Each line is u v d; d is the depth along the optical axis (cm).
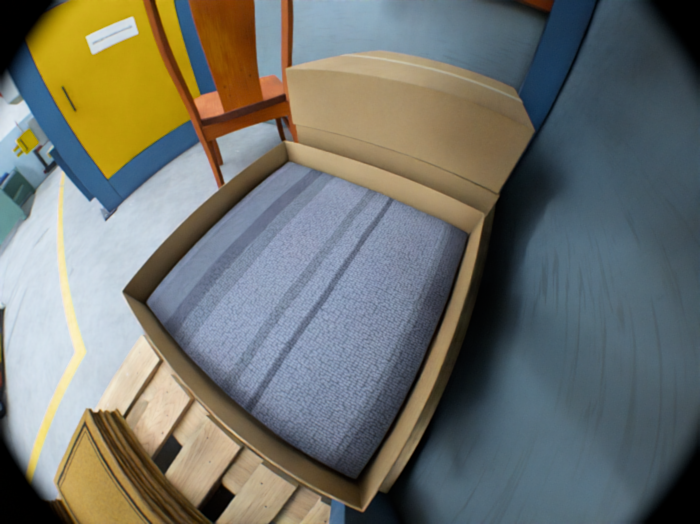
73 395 35.9
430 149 38.1
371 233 42.4
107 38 34.5
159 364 43.3
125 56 50.8
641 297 11.1
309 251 39.7
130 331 57.6
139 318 25.6
